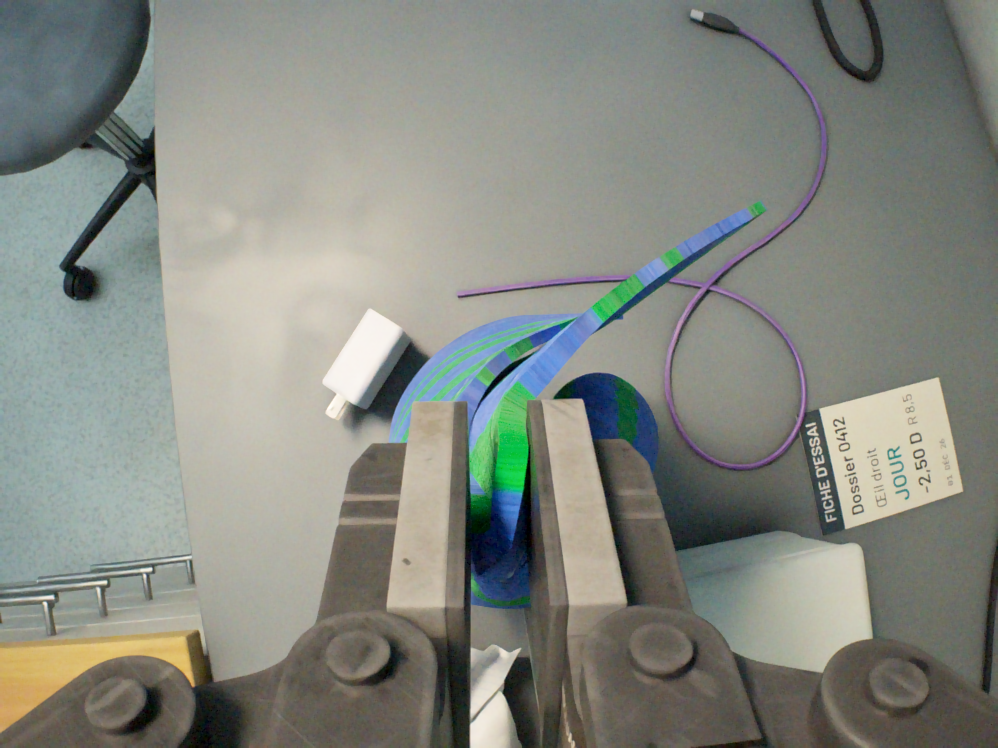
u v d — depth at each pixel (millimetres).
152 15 1445
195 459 448
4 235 1389
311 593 440
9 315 1370
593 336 458
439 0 484
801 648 331
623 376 456
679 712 54
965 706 51
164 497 1332
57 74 799
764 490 448
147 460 1340
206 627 437
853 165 473
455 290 461
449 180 469
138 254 1384
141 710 52
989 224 469
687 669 57
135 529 1325
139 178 1248
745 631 332
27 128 799
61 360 1360
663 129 474
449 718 67
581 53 480
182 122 473
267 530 444
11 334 1365
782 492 448
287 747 51
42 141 807
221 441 450
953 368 458
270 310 459
